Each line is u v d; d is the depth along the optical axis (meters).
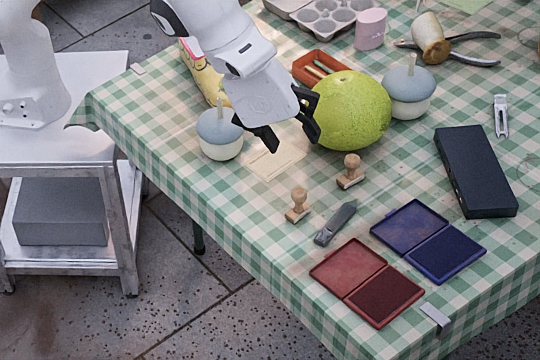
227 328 2.117
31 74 1.857
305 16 1.790
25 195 2.202
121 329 2.160
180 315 2.164
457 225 1.382
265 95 1.283
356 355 1.282
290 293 1.378
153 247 2.329
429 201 1.423
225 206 1.478
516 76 1.597
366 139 1.455
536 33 1.669
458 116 1.548
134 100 1.711
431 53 1.621
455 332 1.328
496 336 2.009
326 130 1.464
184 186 1.543
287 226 1.428
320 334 1.355
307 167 1.514
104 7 3.164
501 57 1.638
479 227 1.374
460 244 1.341
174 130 1.632
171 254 2.303
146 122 1.659
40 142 1.905
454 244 1.342
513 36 1.673
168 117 1.660
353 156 1.427
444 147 1.466
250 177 1.517
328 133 1.464
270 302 2.152
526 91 1.566
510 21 1.705
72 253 2.168
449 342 1.339
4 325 2.222
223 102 1.600
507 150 1.476
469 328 1.351
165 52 1.804
